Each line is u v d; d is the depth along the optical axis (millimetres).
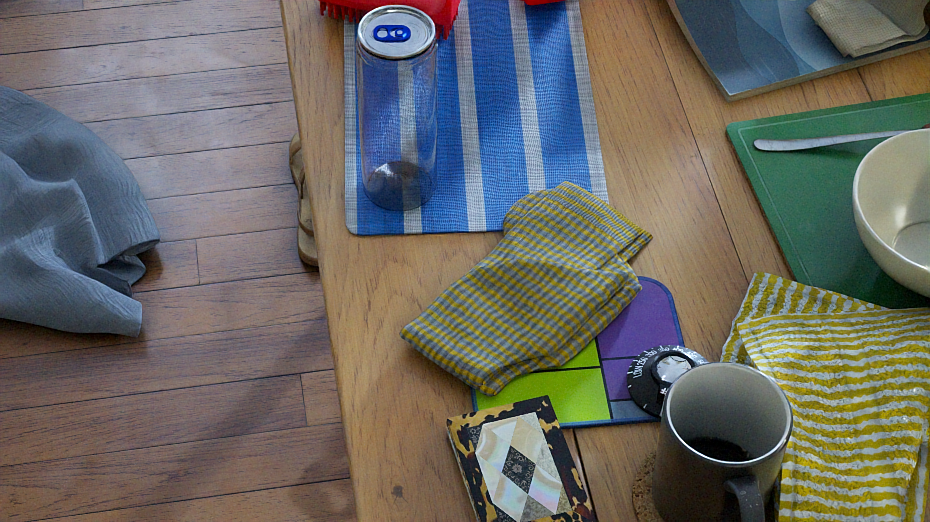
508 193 1266
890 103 1332
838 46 1355
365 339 1173
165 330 2118
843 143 1289
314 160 1289
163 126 2363
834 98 1343
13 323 2123
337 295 1199
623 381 1147
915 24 1377
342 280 1209
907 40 1369
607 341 1170
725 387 1051
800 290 1190
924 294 1157
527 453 1092
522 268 1188
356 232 1237
